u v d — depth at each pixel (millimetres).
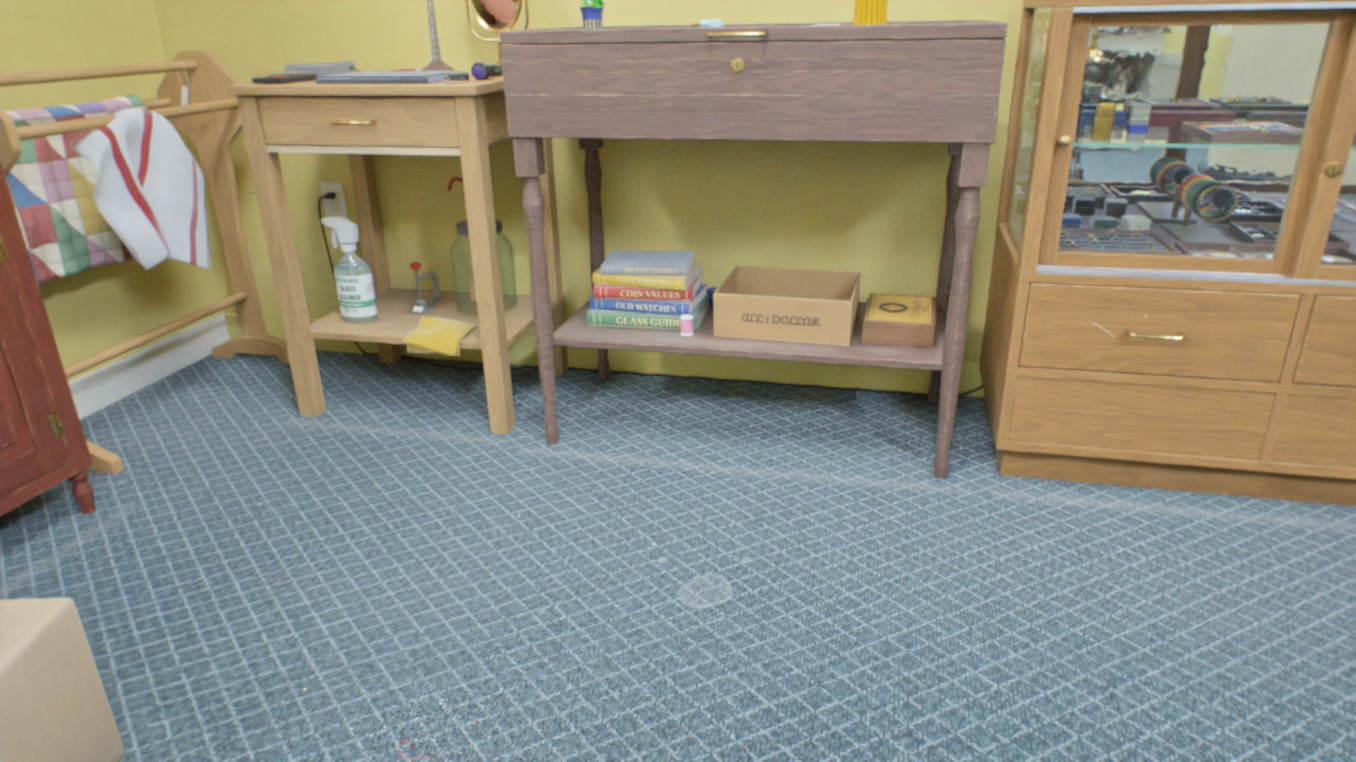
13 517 1807
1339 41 1466
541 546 1673
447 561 1633
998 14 1949
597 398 2314
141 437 2145
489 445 2071
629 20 2129
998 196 2091
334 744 1226
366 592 1549
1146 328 1676
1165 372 1699
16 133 1710
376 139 1914
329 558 1649
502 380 2068
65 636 1100
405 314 2294
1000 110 2020
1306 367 1638
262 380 2471
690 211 2273
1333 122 1487
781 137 1675
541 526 1739
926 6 1974
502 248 2432
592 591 1540
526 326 2202
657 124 1719
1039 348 1736
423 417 2223
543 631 1442
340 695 1314
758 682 1324
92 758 1145
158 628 1467
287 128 1952
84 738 1130
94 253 2138
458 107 1841
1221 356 1665
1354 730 1216
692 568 1598
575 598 1522
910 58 1574
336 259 2564
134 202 1982
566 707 1283
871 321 1902
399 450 2056
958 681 1318
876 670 1343
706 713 1267
